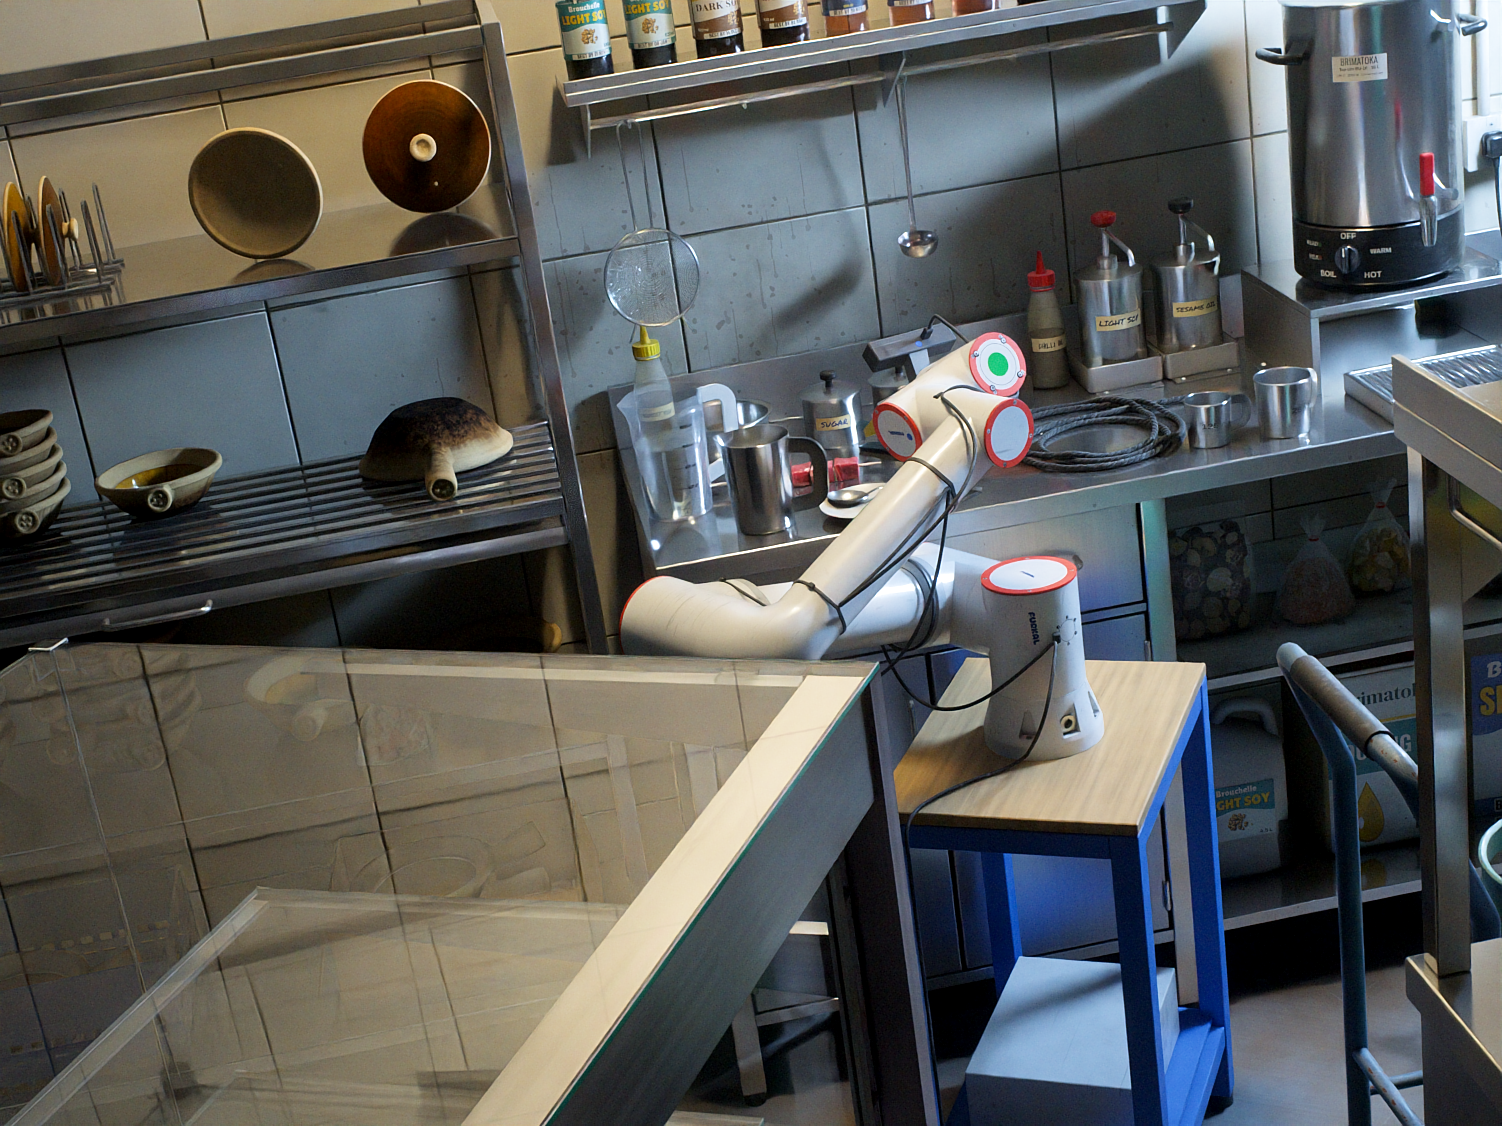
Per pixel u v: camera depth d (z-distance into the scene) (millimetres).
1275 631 3329
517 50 3251
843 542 2510
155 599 3130
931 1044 2730
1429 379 1629
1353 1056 2425
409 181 3129
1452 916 1828
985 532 3045
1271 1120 3096
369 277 2933
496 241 2941
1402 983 3355
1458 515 1665
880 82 3340
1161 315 3392
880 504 2532
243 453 3397
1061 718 2725
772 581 3026
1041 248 3462
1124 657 3139
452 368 3397
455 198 3145
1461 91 3179
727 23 3102
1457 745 1774
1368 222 3175
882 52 3106
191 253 3142
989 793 2669
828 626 2472
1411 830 3425
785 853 1562
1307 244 3258
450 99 3113
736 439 3053
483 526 3071
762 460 2976
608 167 3327
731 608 2486
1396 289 3213
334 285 2931
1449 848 1806
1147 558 3088
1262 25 3392
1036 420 3301
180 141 3229
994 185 3418
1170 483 3022
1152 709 2814
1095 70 3379
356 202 3293
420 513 3099
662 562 2978
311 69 2834
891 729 3127
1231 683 3217
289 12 3189
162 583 3035
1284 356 3318
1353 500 3683
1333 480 3665
